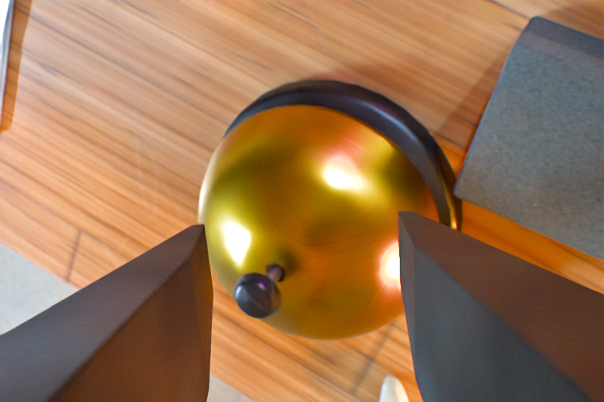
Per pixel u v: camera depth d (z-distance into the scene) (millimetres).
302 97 296
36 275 1865
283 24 302
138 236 373
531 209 262
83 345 74
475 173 266
